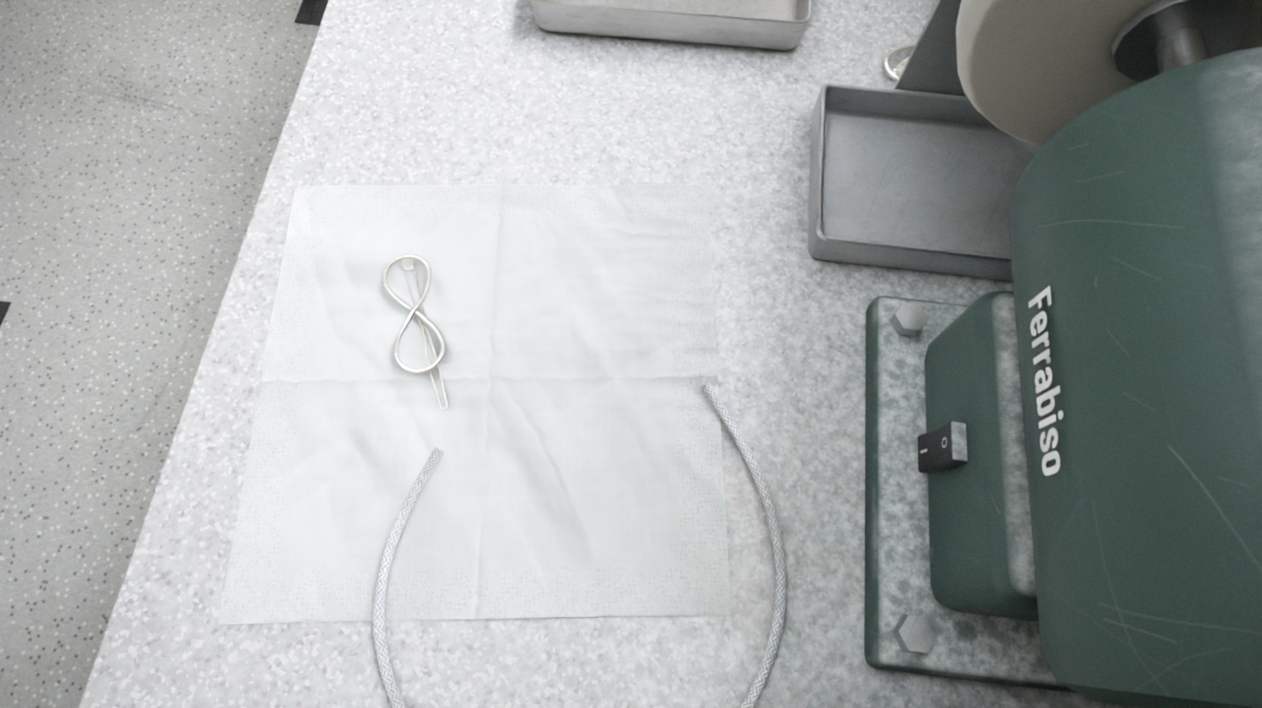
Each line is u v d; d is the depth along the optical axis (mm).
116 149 1461
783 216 381
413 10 426
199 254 1380
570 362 348
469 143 394
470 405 338
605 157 392
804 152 396
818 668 304
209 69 1537
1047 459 202
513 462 330
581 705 297
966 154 394
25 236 1386
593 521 322
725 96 408
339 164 387
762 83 412
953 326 299
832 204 381
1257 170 175
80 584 1165
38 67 1529
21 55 1540
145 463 1237
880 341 338
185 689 296
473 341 349
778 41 411
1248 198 174
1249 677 146
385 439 333
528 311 356
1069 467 193
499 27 423
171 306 1341
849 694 300
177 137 1474
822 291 366
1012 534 242
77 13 1583
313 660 301
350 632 305
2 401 1270
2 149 1455
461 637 305
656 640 306
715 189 386
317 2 1594
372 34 419
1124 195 195
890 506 310
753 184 388
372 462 329
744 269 370
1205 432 164
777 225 379
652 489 327
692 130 400
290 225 372
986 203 383
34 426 1256
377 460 330
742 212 382
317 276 362
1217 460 161
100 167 1445
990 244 374
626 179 387
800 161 394
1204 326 171
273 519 320
